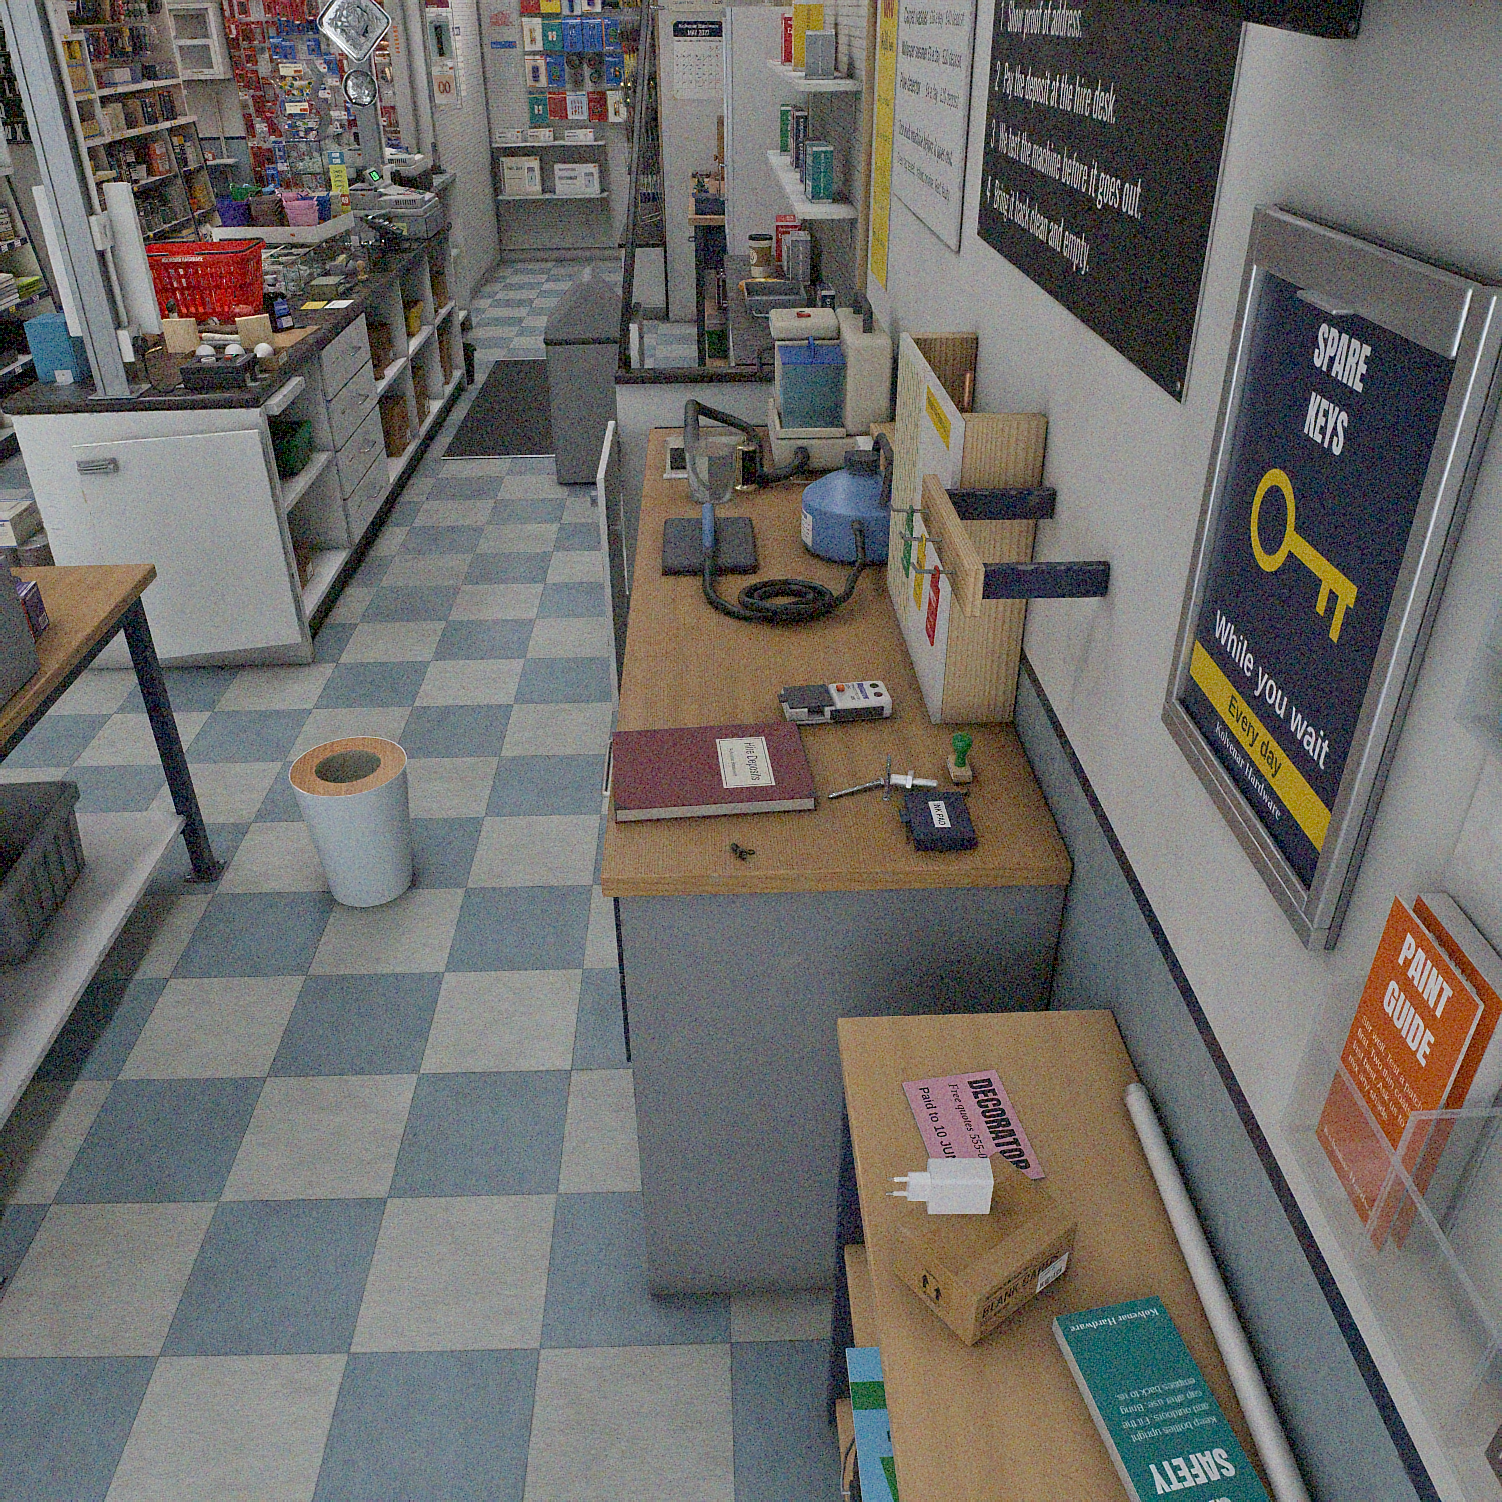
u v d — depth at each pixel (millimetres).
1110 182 1352
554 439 5283
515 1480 1760
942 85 2229
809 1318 1979
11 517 3757
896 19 2771
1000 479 1682
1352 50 843
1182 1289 1119
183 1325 1970
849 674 2018
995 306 1928
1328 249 842
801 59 3815
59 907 2597
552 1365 1913
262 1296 2016
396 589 4456
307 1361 1918
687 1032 1717
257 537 3668
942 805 1655
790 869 1570
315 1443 1805
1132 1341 1056
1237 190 1039
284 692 3799
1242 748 1036
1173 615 1218
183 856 3071
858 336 2737
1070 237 1507
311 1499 1735
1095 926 1496
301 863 3043
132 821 2884
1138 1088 1296
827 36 3368
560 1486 1752
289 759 3462
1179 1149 1231
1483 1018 686
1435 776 775
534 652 4015
